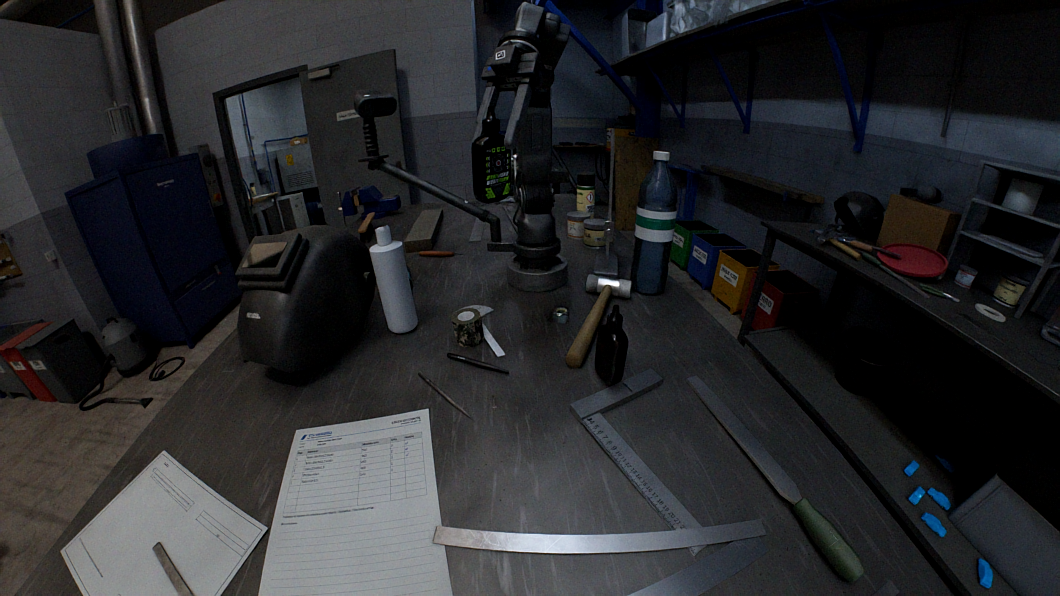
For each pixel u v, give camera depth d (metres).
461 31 2.275
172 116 2.117
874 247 1.044
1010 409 0.676
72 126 1.300
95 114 1.474
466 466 0.391
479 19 4.302
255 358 0.459
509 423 0.452
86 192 1.387
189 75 1.981
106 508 0.251
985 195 0.749
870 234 1.236
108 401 1.492
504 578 0.271
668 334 0.620
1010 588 0.361
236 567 0.243
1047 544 0.309
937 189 0.896
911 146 1.057
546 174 0.710
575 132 5.385
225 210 2.688
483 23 4.342
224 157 2.440
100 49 1.356
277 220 4.291
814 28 1.297
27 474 0.874
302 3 1.928
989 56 0.575
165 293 1.889
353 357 0.586
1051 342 0.445
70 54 1.129
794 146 1.884
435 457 0.402
